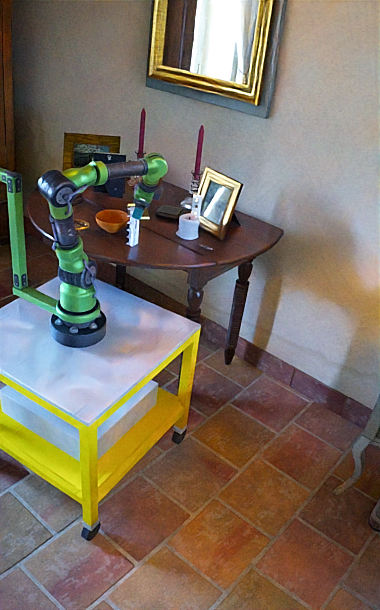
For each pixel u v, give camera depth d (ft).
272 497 5.972
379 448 6.771
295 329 7.276
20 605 4.565
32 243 10.641
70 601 4.670
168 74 6.934
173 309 8.761
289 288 7.094
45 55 8.648
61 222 4.288
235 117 6.662
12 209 4.850
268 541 5.463
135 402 5.625
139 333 5.387
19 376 4.655
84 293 4.917
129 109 7.830
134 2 6.999
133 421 5.710
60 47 8.330
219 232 6.206
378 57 5.190
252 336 7.859
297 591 4.975
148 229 6.280
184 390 6.038
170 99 7.246
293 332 7.318
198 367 7.861
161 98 7.345
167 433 6.682
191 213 6.516
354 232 6.158
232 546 5.378
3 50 7.977
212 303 8.165
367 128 5.579
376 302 6.292
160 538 5.385
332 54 5.509
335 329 6.833
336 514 5.825
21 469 5.942
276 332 7.523
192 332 5.500
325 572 5.176
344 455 6.624
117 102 7.940
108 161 6.787
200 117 7.025
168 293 8.757
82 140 7.292
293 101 6.045
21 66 9.195
